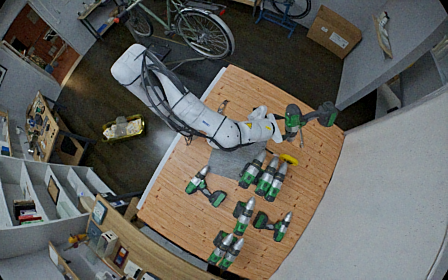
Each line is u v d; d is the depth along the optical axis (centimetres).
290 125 56.6
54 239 55.8
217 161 99.8
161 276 83.7
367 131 74.7
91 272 65.0
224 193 91.1
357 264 35.1
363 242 40.5
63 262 42.5
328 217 75.5
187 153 101.5
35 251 32.5
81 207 110.3
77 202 124.5
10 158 44.7
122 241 88.8
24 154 88.0
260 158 77.7
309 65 193.6
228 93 108.1
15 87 86.0
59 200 90.1
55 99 198.8
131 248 87.9
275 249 88.5
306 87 187.2
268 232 91.1
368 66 117.3
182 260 87.1
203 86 189.5
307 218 91.5
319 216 84.6
